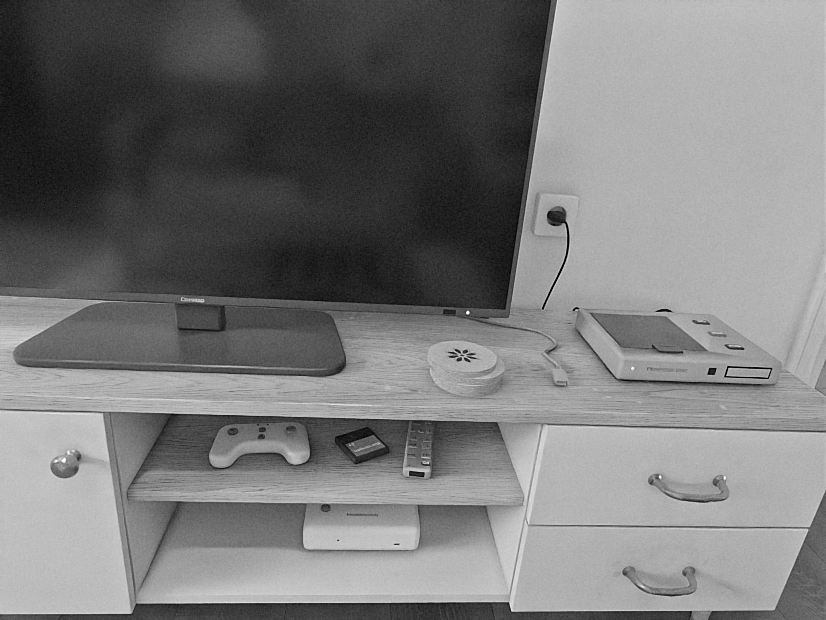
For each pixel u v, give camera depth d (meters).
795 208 1.164
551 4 0.742
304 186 0.807
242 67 0.744
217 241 0.827
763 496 0.871
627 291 1.208
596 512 0.859
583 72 1.037
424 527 1.063
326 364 0.828
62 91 0.739
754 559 0.920
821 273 1.210
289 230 0.829
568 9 0.996
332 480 0.877
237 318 0.954
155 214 0.807
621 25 1.012
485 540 1.045
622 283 1.200
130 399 0.733
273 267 0.848
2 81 0.730
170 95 0.750
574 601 0.927
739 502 0.872
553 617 1.066
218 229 0.821
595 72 1.038
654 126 1.082
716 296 1.227
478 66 0.764
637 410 0.803
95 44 0.722
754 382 0.888
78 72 0.732
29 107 0.744
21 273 0.824
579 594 0.922
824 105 1.090
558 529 0.867
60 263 0.823
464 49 0.754
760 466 0.849
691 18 1.016
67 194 0.788
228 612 1.023
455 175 0.816
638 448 0.820
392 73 0.759
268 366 0.810
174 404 0.740
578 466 0.825
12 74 0.728
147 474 0.857
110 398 0.731
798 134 1.108
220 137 0.774
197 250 0.830
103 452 0.760
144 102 0.751
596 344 0.948
